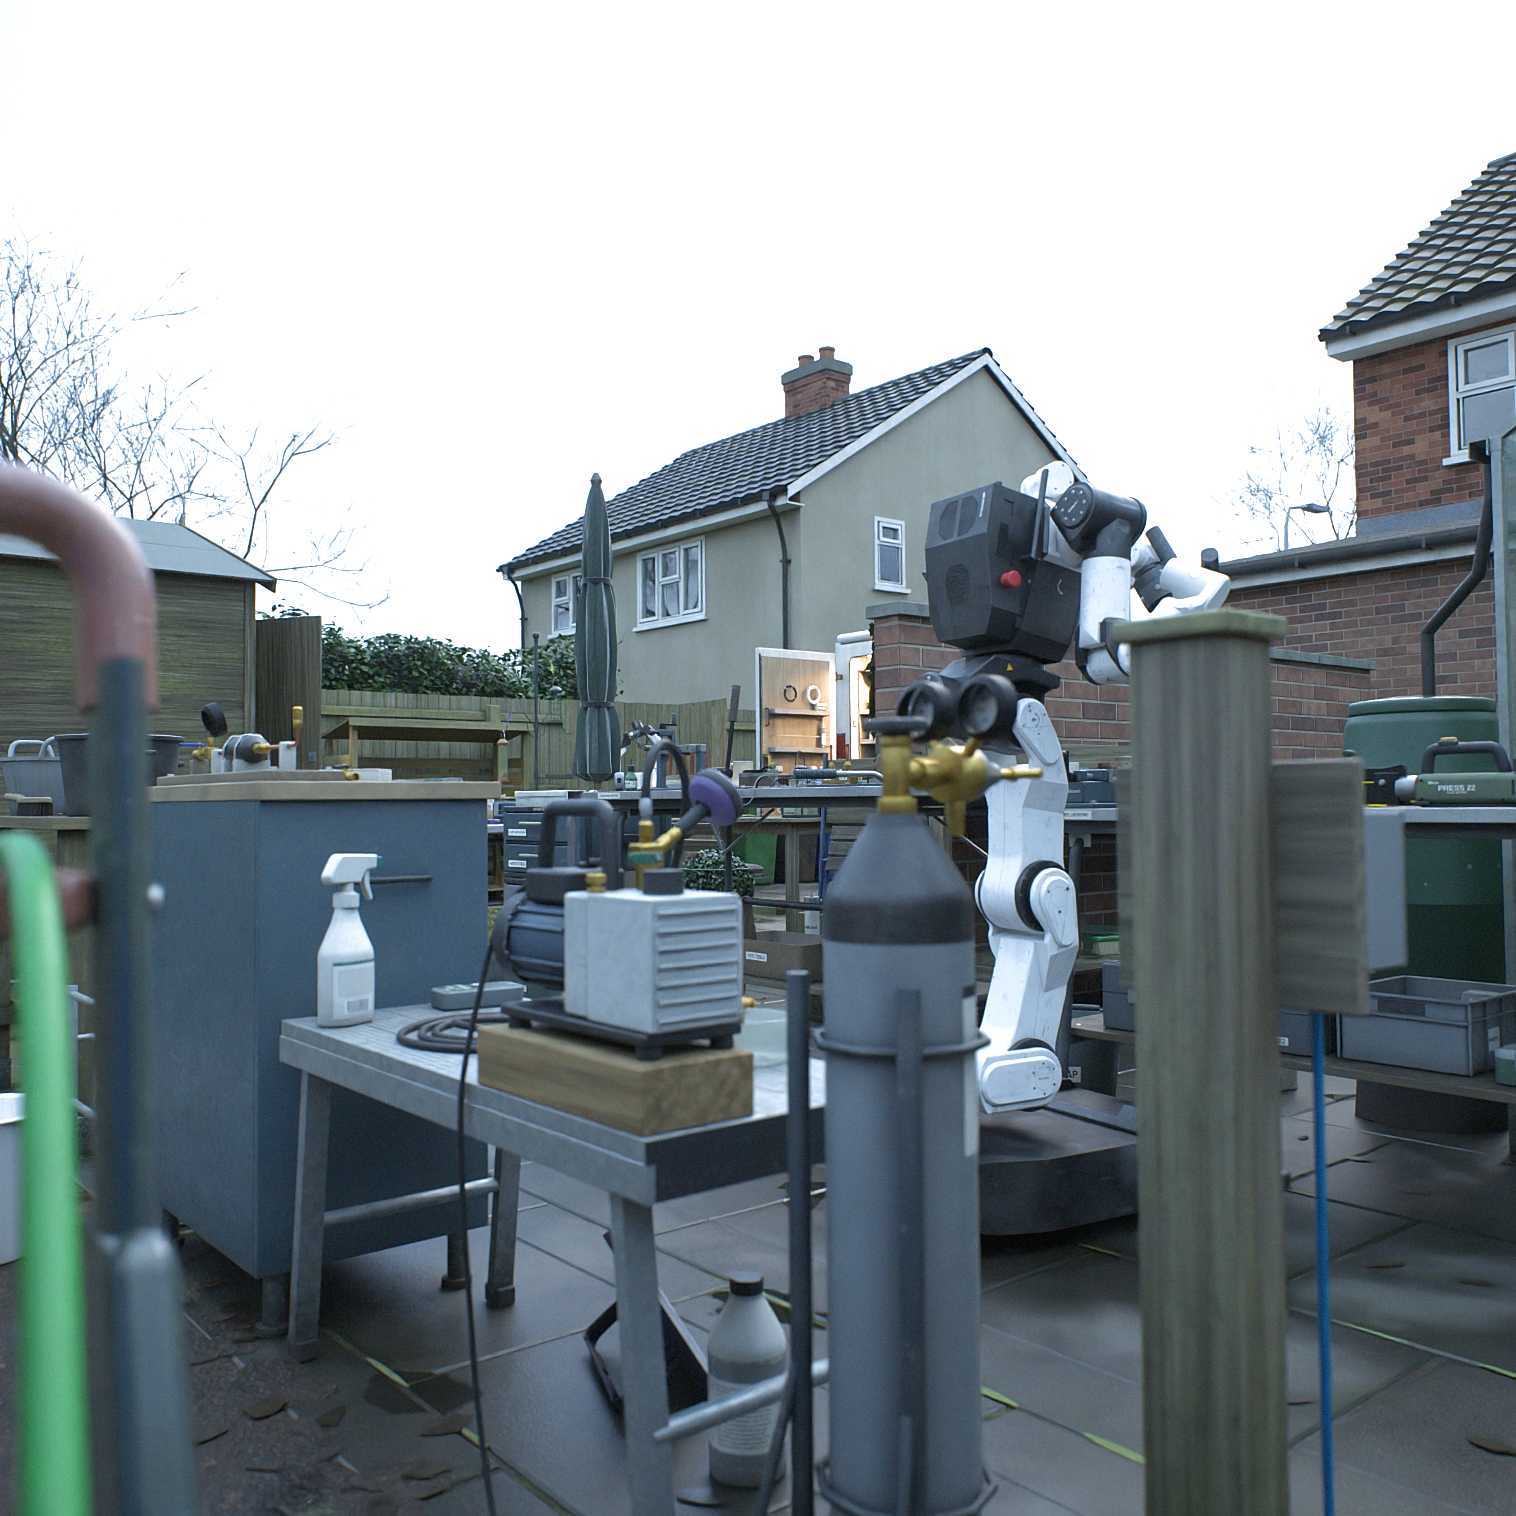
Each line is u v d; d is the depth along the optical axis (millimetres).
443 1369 1942
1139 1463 1657
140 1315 541
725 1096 1340
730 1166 1329
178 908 2361
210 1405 1832
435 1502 1570
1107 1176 2476
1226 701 1044
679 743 12225
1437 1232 2509
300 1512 1548
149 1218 571
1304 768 1067
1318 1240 1141
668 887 1372
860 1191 1179
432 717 11755
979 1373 1205
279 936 2069
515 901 1548
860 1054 1167
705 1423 1335
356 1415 1795
